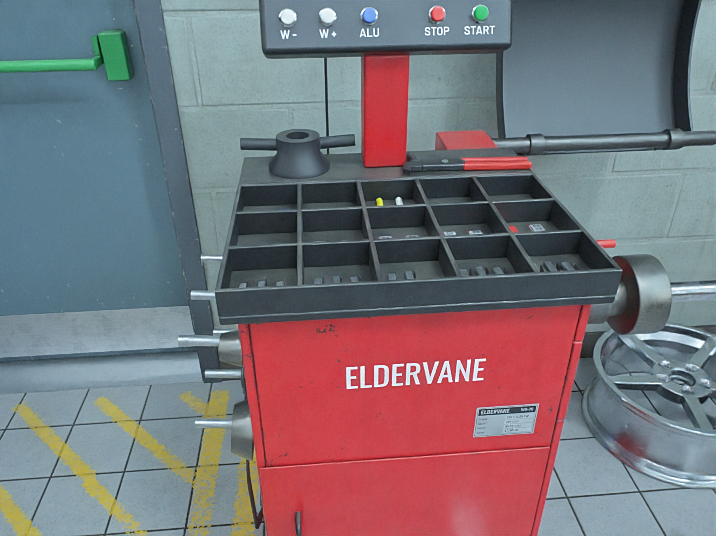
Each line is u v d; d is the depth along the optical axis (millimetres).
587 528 1493
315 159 1089
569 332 871
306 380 874
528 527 1093
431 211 957
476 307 808
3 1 1492
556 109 1407
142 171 1747
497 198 1095
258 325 816
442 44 991
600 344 1801
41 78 1592
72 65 1499
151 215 1820
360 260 888
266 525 1033
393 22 978
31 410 1861
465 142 1256
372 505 1023
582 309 852
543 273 792
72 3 1507
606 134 1337
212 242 1715
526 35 1370
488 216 989
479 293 797
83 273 1901
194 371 2006
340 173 1099
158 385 1955
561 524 1503
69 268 1887
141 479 1632
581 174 1709
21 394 1924
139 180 1760
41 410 1861
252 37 1442
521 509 1065
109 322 2002
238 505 1558
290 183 1060
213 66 1469
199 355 1901
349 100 1541
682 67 1388
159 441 1748
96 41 1530
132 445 1738
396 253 887
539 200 993
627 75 1413
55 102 1626
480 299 802
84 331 2012
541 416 955
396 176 1085
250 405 889
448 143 1251
